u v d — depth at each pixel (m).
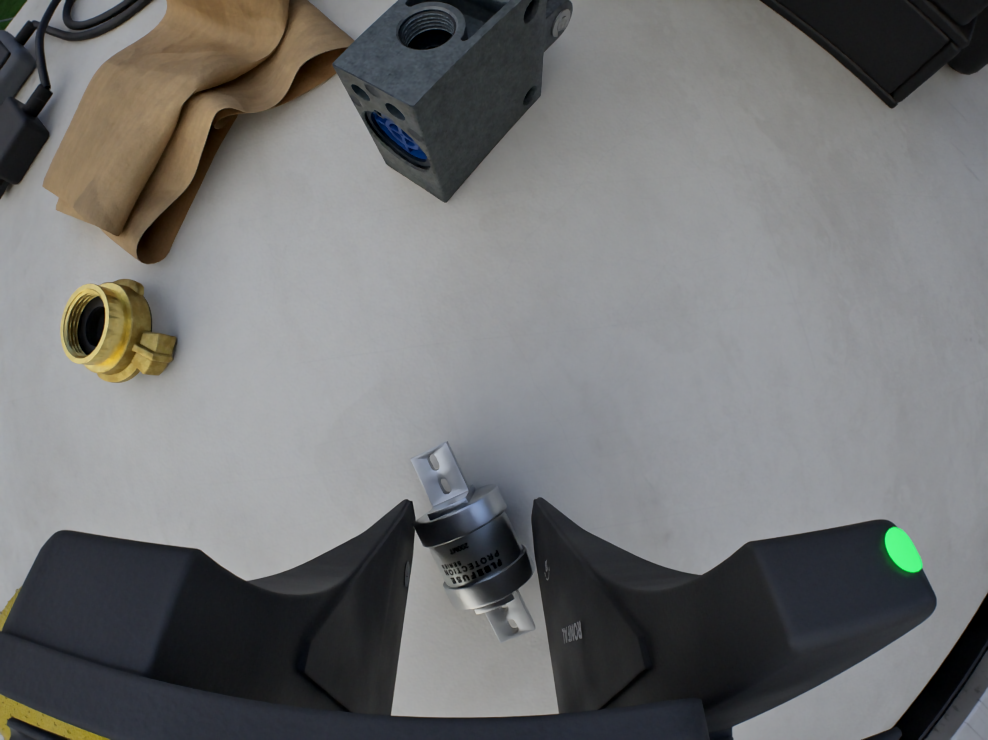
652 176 0.156
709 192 0.153
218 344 0.171
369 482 0.162
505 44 0.114
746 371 0.149
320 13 0.170
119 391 0.176
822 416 0.145
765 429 0.147
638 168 0.156
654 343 0.153
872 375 0.143
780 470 0.146
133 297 0.156
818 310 0.146
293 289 0.168
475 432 0.159
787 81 0.150
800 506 0.144
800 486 0.145
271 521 0.165
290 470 0.165
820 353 0.146
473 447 0.159
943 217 0.139
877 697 0.134
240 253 0.172
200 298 0.173
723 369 0.150
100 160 0.147
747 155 0.152
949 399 0.137
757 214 0.150
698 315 0.152
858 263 0.145
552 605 0.113
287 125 0.172
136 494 0.173
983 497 0.132
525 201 0.160
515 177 0.161
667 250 0.154
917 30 0.103
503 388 0.158
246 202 0.173
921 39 0.105
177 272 0.175
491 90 0.128
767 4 0.150
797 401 0.146
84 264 0.182
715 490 0.149
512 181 0.161
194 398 0.171
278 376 0.167
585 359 0.156
